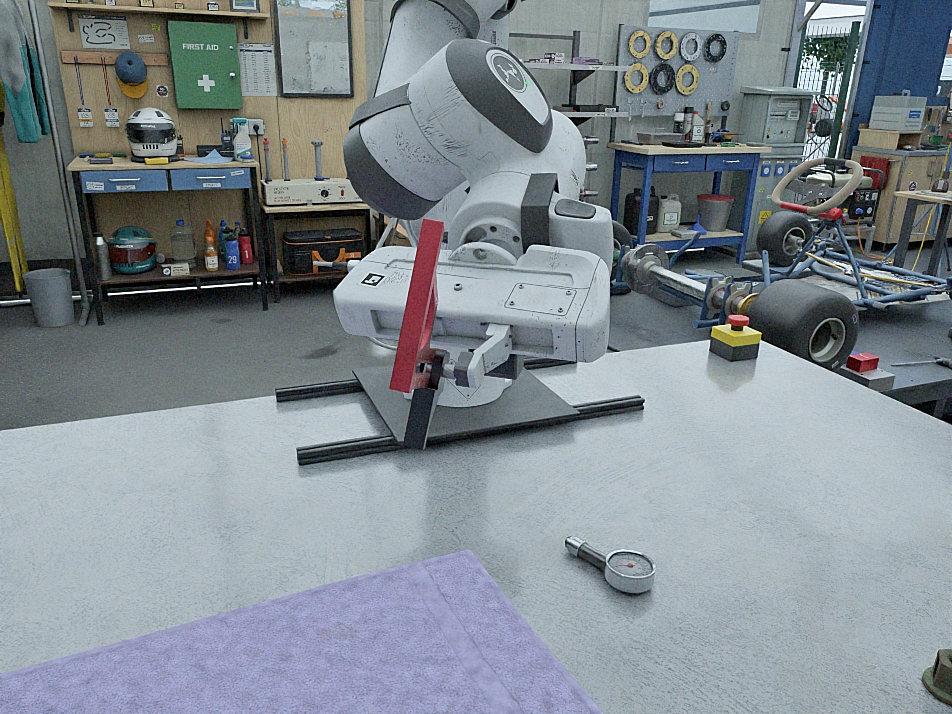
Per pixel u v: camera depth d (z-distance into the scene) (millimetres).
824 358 2148
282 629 711
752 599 774
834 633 729
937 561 844
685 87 5557
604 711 632
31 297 3959
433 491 964
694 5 8411
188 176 3970
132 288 4648
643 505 943
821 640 719
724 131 5752
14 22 3537
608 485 988
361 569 808
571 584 791
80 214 3848
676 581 800
